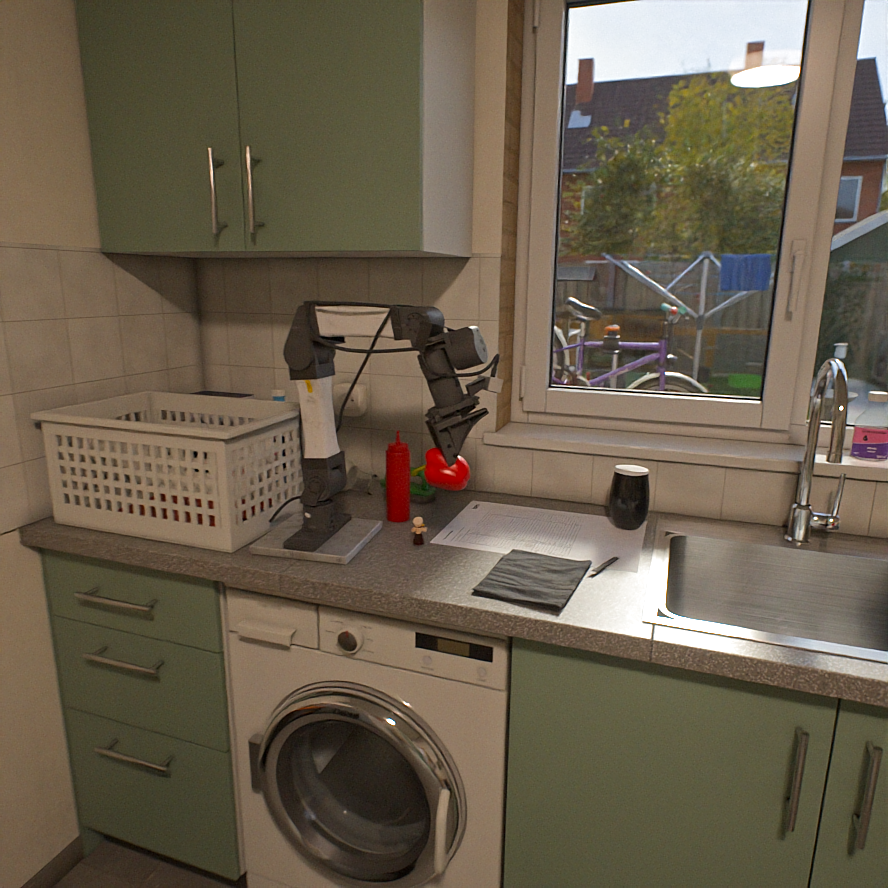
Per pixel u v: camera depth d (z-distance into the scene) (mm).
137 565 1348
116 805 1600
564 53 1590
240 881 1599
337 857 1368
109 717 1539
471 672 1198
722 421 1615
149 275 1722
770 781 1040
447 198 1417
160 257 1752
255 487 1371
